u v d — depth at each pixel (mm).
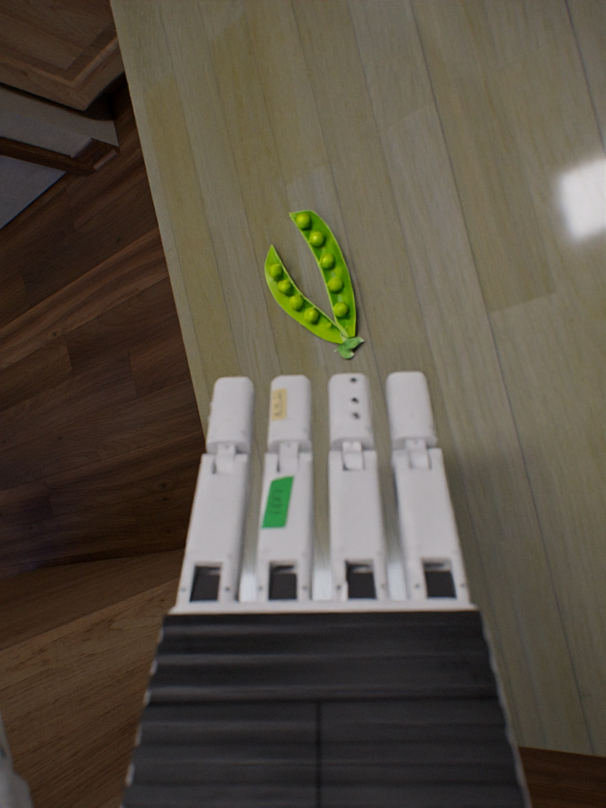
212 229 406
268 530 165
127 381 1620
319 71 345
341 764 111
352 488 174
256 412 398
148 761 113
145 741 117
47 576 1675
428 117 310
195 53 400
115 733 946
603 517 279
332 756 112
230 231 397
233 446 191
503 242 294
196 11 396
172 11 409
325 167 349
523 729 311
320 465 371
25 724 846
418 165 316
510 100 285
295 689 122
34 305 1852
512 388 298
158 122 427
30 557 2010
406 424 190
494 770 110
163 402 1542
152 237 1508
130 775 112
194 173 411
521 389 295
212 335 415
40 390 1877
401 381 201
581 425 280
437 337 318
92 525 1780
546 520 294
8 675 843
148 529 1627
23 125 1375
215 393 204
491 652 135
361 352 347
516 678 310
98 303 1663
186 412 1495
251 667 128
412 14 310
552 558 294
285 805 106
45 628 928
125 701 972
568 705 296
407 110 316
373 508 169
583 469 282
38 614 1074
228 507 171
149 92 429
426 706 118
